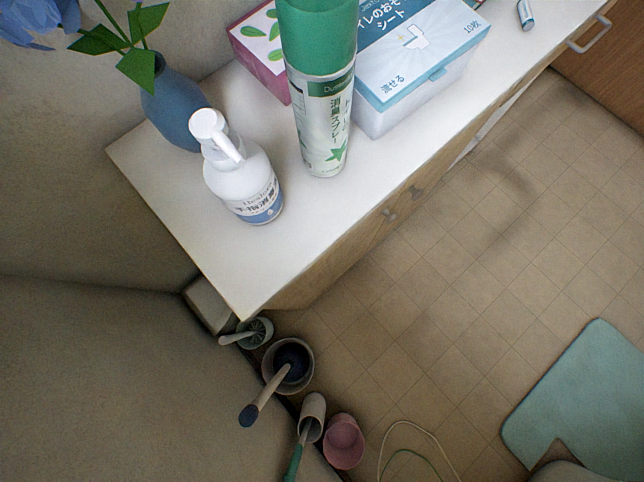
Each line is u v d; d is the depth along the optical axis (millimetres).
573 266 1190
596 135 1334
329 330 1131
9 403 329
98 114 374
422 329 1132
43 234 448
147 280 766
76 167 406
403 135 415
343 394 1077
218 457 549
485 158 1307
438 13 365
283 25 199
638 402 1065
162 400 536
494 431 1048
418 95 383
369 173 401
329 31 193
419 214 1244
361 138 414
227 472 540
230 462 567
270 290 363
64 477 321
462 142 632
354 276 1181
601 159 1305
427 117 422
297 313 1147
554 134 1336
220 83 436
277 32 394
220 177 277
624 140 1328
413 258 1199
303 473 777
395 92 337
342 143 336
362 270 1187
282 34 209
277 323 1138
